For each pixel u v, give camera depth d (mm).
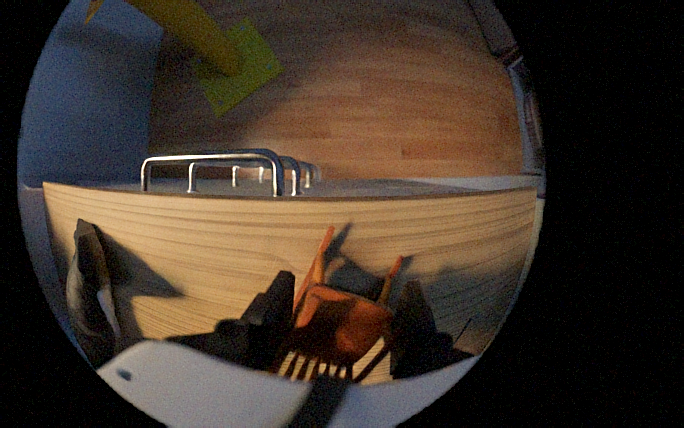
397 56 951
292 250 136
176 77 1168
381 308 89
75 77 613
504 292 97
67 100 592
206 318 148
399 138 957
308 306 78
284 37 1054
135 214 159
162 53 1195
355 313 91
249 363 70
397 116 958
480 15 710
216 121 1116
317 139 1026
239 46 1084
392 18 947
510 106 783
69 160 634
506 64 745
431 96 920
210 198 148
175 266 152
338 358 93
